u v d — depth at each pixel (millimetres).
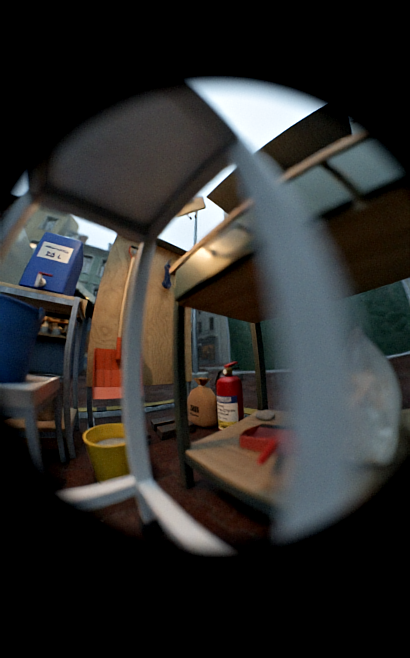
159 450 575
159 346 1203
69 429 388
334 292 61
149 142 164
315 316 66
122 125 120
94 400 1256
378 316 1380
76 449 411
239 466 296
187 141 175
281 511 141
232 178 965
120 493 157
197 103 99
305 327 69
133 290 322
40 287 440
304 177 206
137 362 291
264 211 99
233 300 518
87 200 243
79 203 232
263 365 840
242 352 2989
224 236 365
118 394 811
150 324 1195
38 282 400
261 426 527
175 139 168
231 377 761
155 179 244
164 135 157
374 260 267
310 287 70
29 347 271
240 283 402
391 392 181
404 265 260
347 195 149
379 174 103
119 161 184
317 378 59
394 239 185
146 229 384
